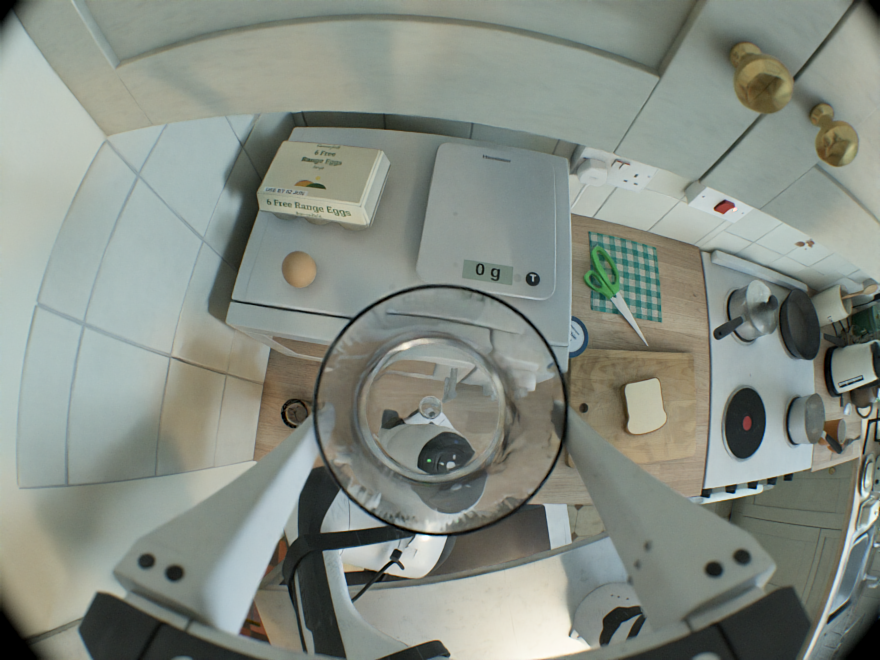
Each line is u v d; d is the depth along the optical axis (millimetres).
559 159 522
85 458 208
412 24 139
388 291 450
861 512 574
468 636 544
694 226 722
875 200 132
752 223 636
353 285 449
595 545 607
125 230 258
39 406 157
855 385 605
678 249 792
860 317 743
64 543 153
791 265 734
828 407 700
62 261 181
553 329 448
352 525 305
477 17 137
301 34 143
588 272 746
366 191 410
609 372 680
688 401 671
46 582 108
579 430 111
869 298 707
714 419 679
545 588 580
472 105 190
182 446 386
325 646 168
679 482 641
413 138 516
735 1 77
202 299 424
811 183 156
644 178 569
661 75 138
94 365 232
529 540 1124
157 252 316
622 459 91
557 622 556
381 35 146
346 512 308
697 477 644
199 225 389
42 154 133
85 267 211
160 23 119
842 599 489
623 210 738
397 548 316
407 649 176
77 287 204
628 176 576
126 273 270
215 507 68
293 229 466
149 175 274
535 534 1130
